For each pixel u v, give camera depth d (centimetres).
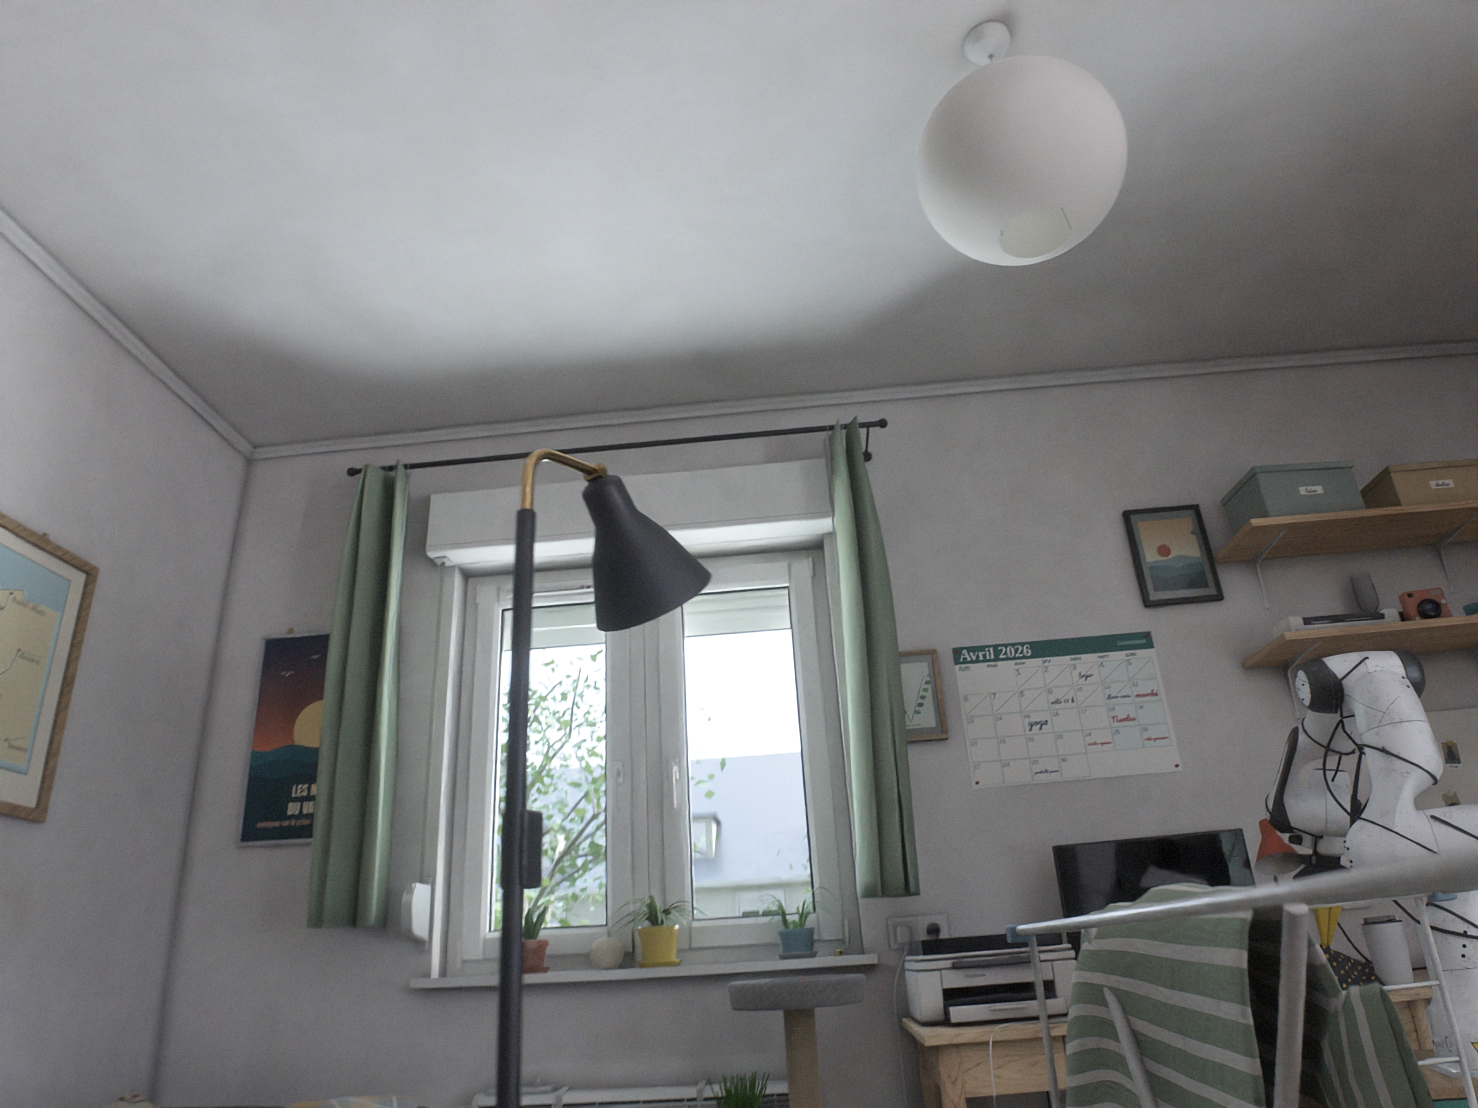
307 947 261.3
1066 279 270.4
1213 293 279.3
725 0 184.6
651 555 111.7
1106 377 314.5
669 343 288.4
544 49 192.3
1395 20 193.3
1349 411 304.1
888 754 245.4
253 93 196.2
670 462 315.6
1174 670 274.4
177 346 273.2
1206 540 287.7
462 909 271.4
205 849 274.6
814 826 273.3
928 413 315.6
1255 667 271.6
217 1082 248.2
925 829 262.1
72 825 231.1
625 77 200.0
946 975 211.8
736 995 210.1
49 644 228.5
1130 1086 81.8
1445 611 253.6
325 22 182.5
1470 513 262.2
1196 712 269.0
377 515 289.9
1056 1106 110.5
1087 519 295.9
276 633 301.4
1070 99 162.6
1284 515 263.6
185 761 279.5
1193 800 259.3
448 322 272.4
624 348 289.4
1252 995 85.4
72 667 233.9
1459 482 264.0
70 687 232.5
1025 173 164.9
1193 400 310.1
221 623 304.4
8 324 223.1
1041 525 296.2
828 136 218.1
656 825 278.7
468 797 284.2
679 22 188.5
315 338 274.8
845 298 273.4
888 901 255.2
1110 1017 83.8
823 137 218.3
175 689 278.0
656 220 240.1
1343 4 189.7
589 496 111.9
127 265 240.6
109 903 241.0
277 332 270.9
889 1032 242.0
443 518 300.6
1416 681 163.7
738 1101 211.2
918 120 215.1
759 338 288.7
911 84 205.7
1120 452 304.4
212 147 208.3
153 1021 252.2
